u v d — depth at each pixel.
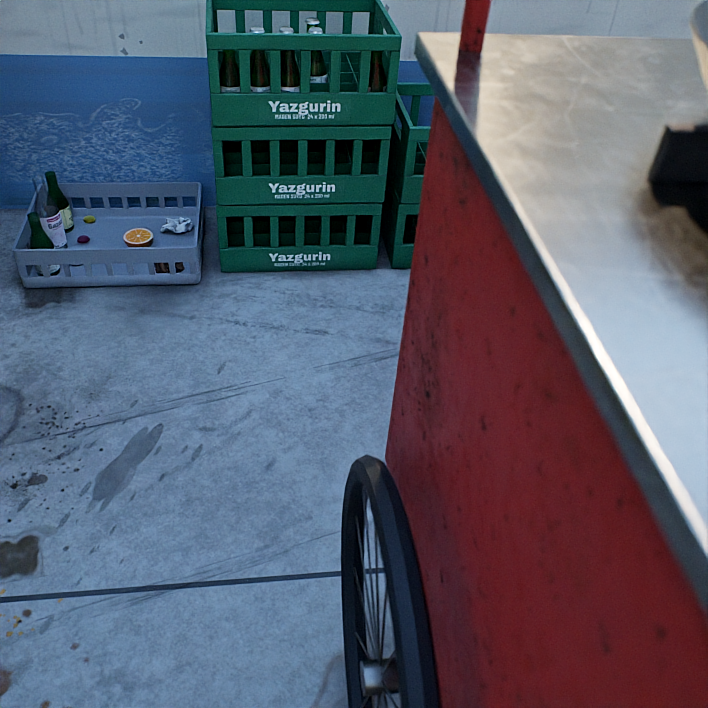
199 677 1.033
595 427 0.351
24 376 1.471
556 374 0.396
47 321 1.605
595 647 0.360
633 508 0.318
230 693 1.018
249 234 1.714
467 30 0.574
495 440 0.505
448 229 0.608
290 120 1.530
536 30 1.796
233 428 1.397
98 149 1.867
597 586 0.356
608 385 0.296
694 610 0.275
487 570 0.535
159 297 1.694
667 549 0.292
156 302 1.680
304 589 1.147
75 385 1.460
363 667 0.788
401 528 0.658
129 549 1.183
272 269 1.790
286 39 1.416
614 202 0.407
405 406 0.821
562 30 1.804
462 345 0.579
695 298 0.340
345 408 1.455
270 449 1.362
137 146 1.874
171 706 1.000
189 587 1.137
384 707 0.773
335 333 1.632
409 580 0.616
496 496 0.507
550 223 0.385
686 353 0.309
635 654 0.321
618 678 0.338
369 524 1.247
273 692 1.023
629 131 0.483
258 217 1.906
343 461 1.351
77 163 1.886
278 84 1.475
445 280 0.624
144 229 1.832
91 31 1.673
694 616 0.275
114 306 1.659
